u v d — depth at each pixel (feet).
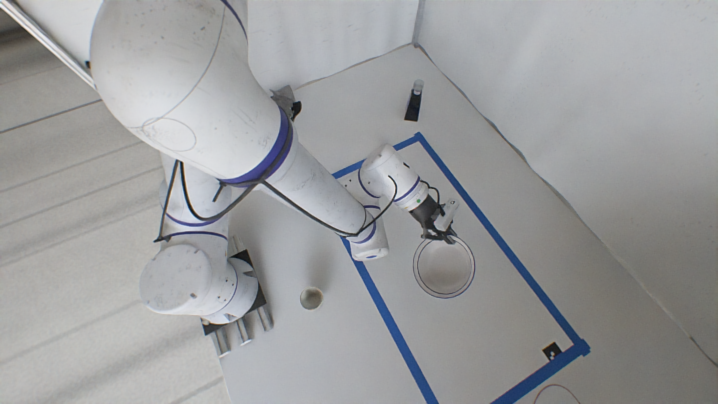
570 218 3.300
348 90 4.225
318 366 2.712
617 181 2.771
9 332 5.184
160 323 5.200
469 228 3.272
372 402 2.582
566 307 2.892
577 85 2.700
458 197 3.442
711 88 1.933
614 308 2.880
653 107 2.252
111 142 6.986
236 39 0.834
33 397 4.748
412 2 4.033
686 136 2.167
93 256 5.763
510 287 2.986
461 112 4.005
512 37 3.067
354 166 3.657
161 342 5.066
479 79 3.762
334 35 3.826
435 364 2.700
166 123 0.705
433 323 2.852
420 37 4.520
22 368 4.933
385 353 2.747
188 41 0.685
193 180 1.739
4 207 6.277
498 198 3.426
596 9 2.313
